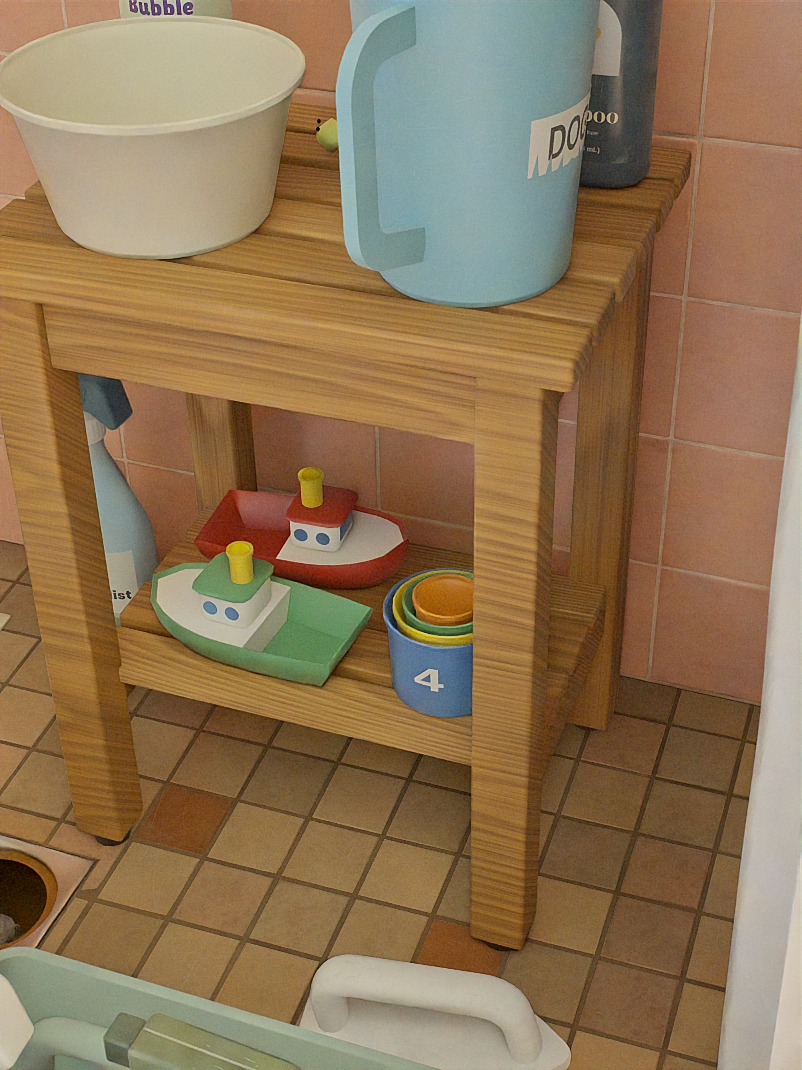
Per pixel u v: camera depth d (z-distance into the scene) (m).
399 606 1.048
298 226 0.927
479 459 0.860
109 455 1.244
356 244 0.774
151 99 0.972
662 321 1.113
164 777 1.222
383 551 1.139
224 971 1.079
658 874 1.136
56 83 0.939
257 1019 0.921
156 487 1.360
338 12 1.069
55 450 0.964
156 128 0.827
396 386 0.862
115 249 0.893
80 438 0.987
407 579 1.068
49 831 1.183
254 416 1.282
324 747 1.243
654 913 1.107
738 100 1.010
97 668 1.066
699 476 1.172
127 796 1.148
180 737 1.255
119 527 1.249
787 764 0.704
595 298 0.852
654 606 1.252
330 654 1.093
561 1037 1.029
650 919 1.103
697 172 1.046
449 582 1.056
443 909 1.115
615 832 1.168
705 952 1.080
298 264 0.889
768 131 1.015
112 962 1.087
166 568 1.185
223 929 1.107
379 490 1.281
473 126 0.781
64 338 0.923
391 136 0.803
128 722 1.126
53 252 0.906
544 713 0.989
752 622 1.227
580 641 1.111
